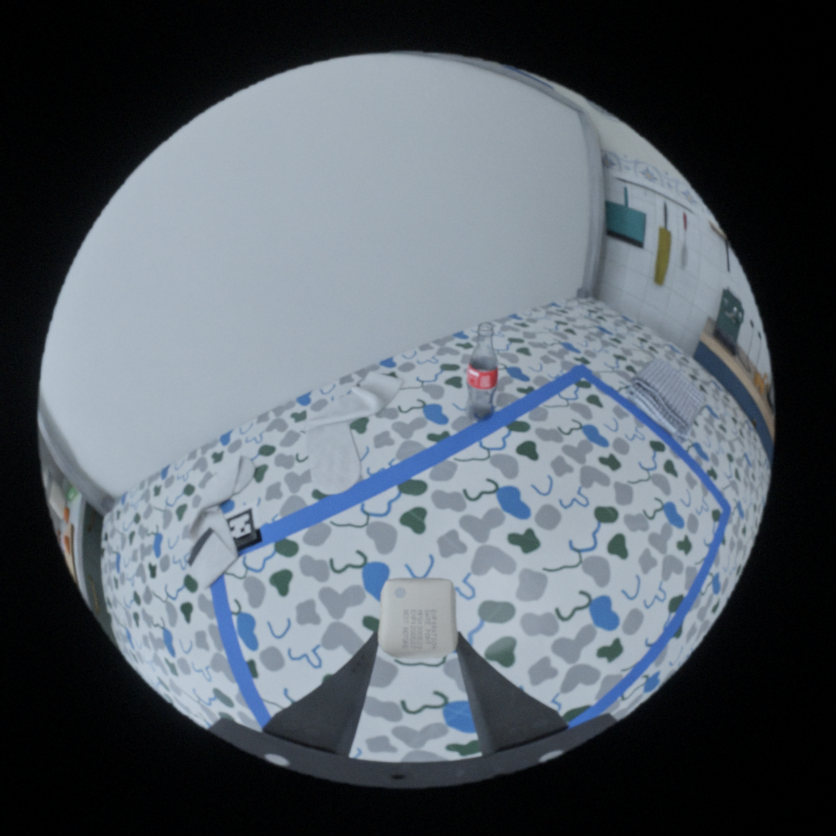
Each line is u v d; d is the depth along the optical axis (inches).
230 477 16.94
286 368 20.46
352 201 14.39
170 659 6.45
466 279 23.08
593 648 6.99
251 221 12.14
